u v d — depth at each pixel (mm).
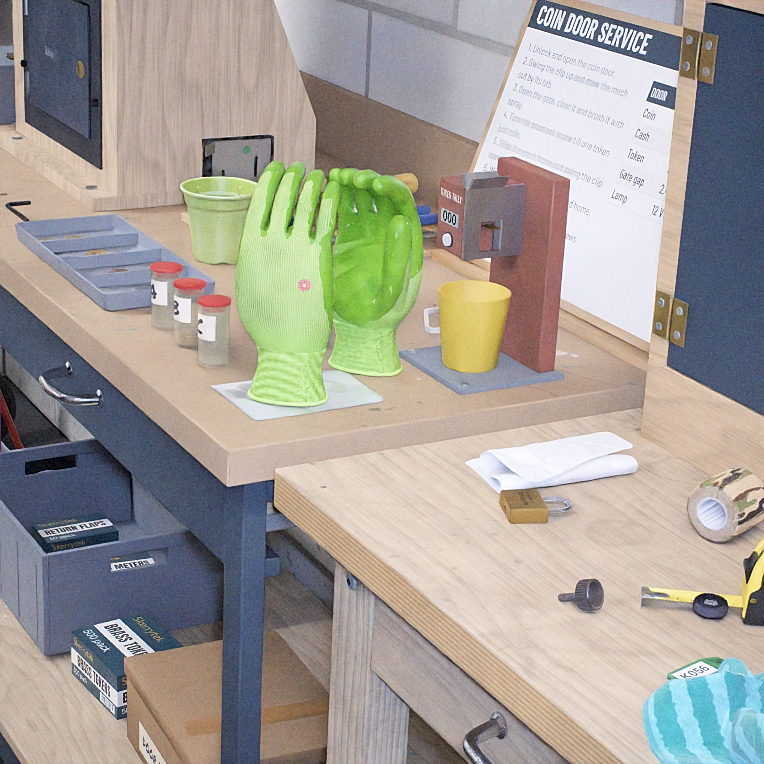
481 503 1477
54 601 2624
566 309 1931
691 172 1525
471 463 1550
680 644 1264
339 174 1663
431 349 1817
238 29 2286
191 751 2212
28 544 2642
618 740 1140
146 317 1888
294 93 2355
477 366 1754
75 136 2376
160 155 2290
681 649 1257
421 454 1570
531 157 2034
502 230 1743
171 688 2352
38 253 2064
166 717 2284
